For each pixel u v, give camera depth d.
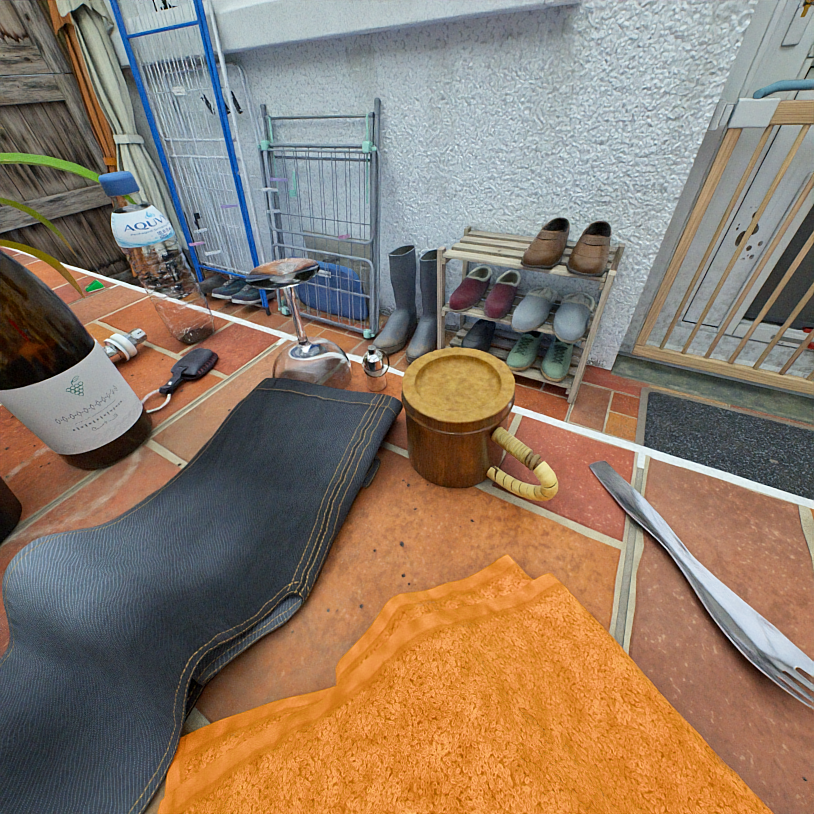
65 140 1.803
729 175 1.006
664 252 1.168
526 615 0.221
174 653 0.194
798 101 0.811
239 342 0.513
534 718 0.168
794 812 0.170
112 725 0.204
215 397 0.425
